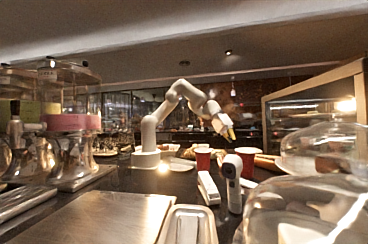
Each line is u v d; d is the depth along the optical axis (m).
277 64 2.549
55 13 1.469
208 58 2.219
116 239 0.213
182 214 0.278
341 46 1.967
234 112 3.437
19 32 1.749
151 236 0.217
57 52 2.255
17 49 2.132
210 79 3.269
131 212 0.277
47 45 2.050
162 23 1.666
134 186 0.416
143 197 0.331
